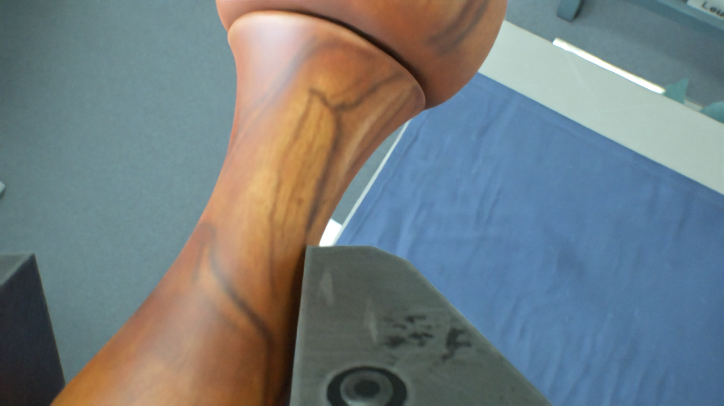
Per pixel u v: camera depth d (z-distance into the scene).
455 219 0.418
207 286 0.089
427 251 0.415
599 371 0.385
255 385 0.087
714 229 0.398
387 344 0.072
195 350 0.085
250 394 0.086
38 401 0.095
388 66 0.092
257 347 0.088
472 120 0.433
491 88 0.437
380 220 0.424
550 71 0.436
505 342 0.395
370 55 0.090
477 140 0.430
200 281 0.089
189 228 1.391
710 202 0.402
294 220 0.093
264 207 0.092
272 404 0.089
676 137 0.415
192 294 0.089
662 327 0.387
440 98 0.105
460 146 0.430
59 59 1.534
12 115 1.511
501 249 0.410
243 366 0.086
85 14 1.557
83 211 1.429
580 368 0.387
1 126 1.507
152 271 1.376
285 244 0.093
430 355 0.070
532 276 0.403
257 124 0.094
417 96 0.099
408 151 0.433
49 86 1.519
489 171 0.423
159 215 1.406
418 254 0.415
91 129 1.478
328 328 0.075
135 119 1.471
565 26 1.407
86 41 1.538
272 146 0.093
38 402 0.095
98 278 1.386
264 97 0.094
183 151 1.438
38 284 0.096
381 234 0.421
